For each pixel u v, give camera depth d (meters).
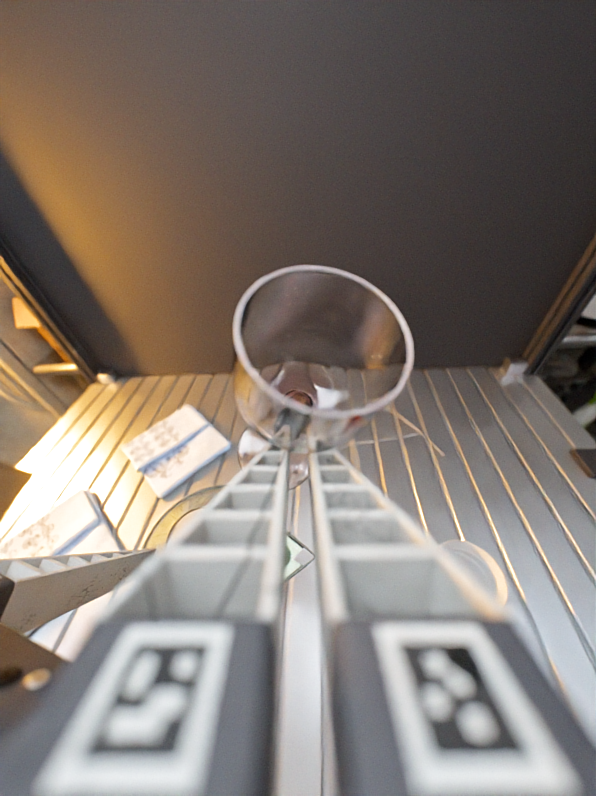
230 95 0.423
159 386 0.815
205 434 0.648
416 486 0.522
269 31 0.378
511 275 0.579
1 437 1.262
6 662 0.089
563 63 0.380
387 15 0.363
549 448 0.555
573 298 0.565
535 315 0.637
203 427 0.661
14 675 0.085
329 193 0.501
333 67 0.397
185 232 0.564
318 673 0.354
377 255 0.569
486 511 0.479
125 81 0.421
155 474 0.584
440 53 0.382
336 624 0.051
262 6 0.364
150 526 0.512
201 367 0.820
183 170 0.492
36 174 0.511
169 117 0.445
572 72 0.385
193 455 0.608
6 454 1.365
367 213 0.519
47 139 0.475
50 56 0.408
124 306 0.693
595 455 0.522
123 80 0.420
